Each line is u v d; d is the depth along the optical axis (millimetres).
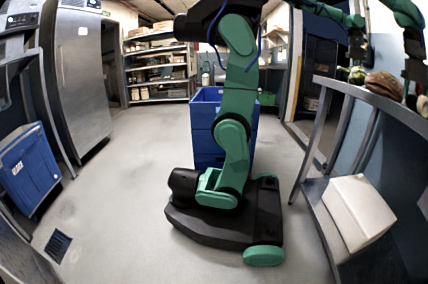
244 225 690
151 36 2821
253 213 753
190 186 728
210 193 683
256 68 411
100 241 649
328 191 668
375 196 491
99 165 1330
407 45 113
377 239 386
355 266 327
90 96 1290
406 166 389
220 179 679
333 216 589
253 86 460
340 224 522
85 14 816
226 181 676
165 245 721
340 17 380
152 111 2902
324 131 2122
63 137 1064
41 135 675
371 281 216
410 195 320
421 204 95
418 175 286
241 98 491
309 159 772
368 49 556
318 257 592
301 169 836
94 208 862
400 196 399
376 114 605
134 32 2542
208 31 394
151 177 1235
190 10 366
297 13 1543
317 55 4728
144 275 537
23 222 433
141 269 564
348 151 965
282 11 1890
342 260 382
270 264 581
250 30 360
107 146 1680
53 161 813
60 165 1245
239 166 595
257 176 1012
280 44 2281
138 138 1872
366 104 739
